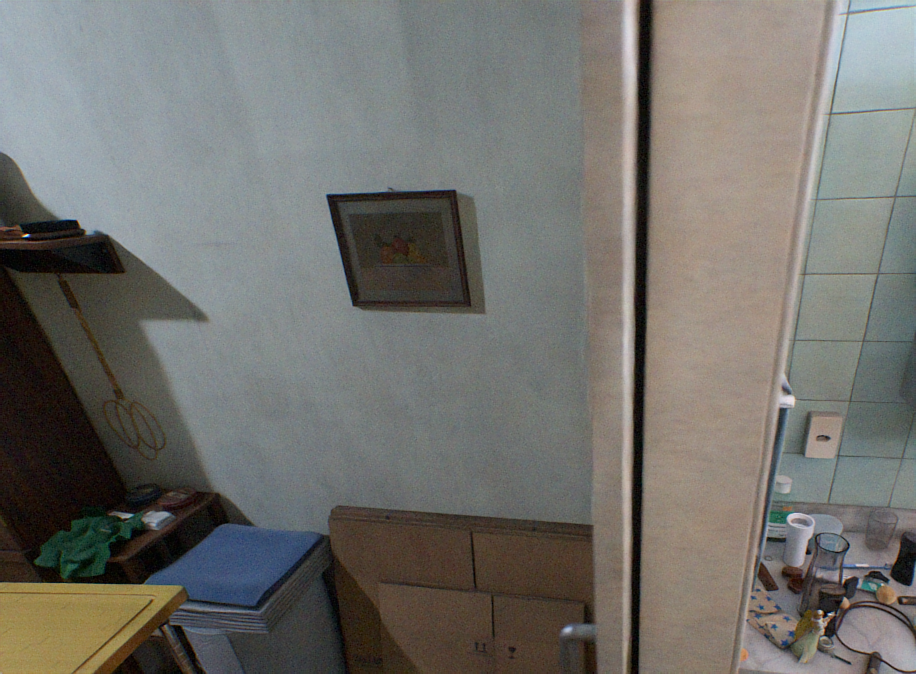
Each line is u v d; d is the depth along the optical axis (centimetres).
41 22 125.3
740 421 53.7
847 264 117.6
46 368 167.4
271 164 130.6
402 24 112.3
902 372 126.3
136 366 167.2
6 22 126.7
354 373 154.4
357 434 164.5
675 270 48.0
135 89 128.3
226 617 153.4
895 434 133.6
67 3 122.4
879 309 120.8
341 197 130.1
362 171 127.5
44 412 167.4
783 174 43.1
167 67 124.7
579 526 164.7
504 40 110.4
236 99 125.1
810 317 124.2
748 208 44.6
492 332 141.0
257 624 152.4
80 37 125.2
